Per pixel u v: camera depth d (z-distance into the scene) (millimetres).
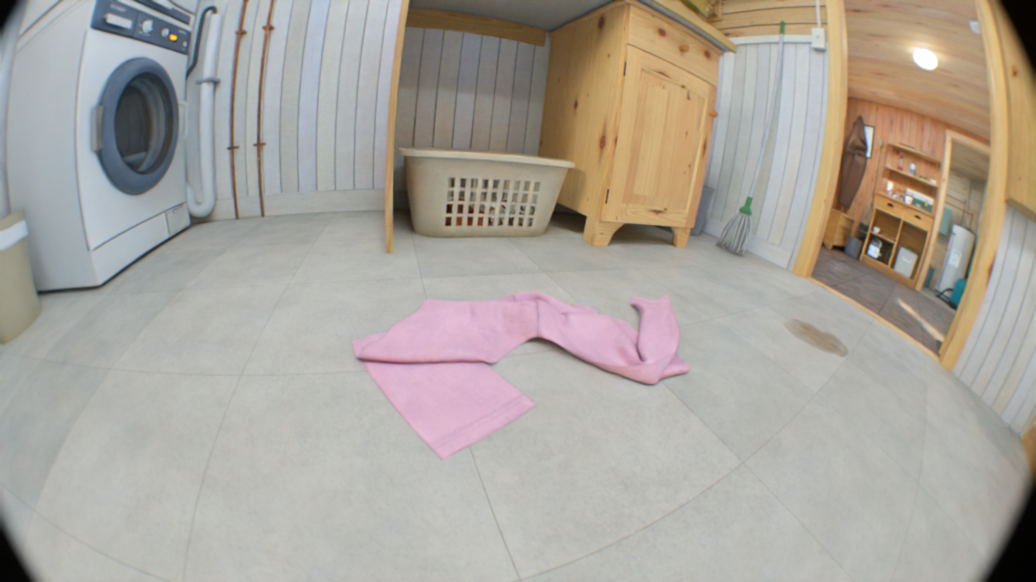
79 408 143
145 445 179
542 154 1382
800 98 977
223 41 720
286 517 195
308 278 638
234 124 905
